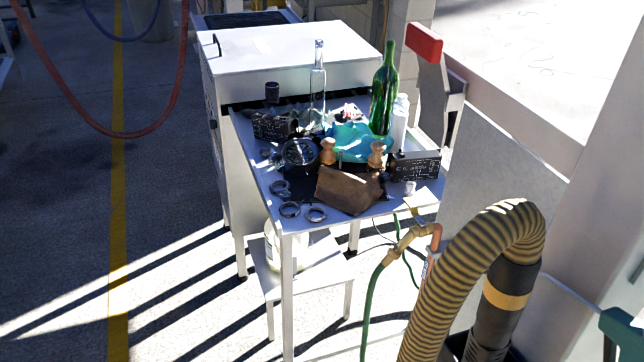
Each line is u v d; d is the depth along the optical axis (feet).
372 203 4.175
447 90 2.321
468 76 2.313
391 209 4.115
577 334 1.846
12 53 12.263
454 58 2.402
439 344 1.568
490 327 1.796
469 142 3.488
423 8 9.576
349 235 7.672
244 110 5.307
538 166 2.860
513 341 2.242
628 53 1.436
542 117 1.904
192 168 9.705
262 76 5.343
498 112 2.149
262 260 6.431
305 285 6.095
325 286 6.103
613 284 1.660
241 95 5.392
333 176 4.143
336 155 4.566
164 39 15.488
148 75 13.371
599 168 1.609
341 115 5.465
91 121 8.982
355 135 4.820
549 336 1.997
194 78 13.306
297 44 5.937
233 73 5.189
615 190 1.564
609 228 1.613
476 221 1.428
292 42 5.990
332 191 4.215
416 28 2.254
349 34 6.308
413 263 7.708
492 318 1.765
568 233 1.793
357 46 5.948
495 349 1.871
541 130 1.918
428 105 2.547
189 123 11.218
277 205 4.110
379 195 4.152
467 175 3.587
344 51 5.791
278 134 4.815
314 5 11.062
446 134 2.499
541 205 2.894
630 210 1.525
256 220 6.597
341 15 13.649
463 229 1.452
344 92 6.078
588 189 1.668
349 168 4.584
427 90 2.504
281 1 16.572
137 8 14.684
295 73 5.462
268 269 6.300
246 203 6.355
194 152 10.198
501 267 1.614
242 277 7.216
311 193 4.240
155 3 13.817
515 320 1.757
